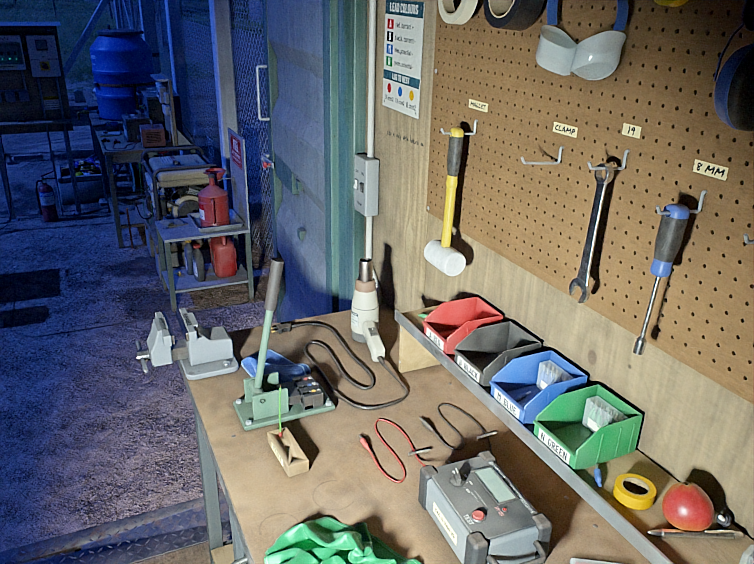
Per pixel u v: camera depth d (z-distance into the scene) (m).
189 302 4.095
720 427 0.981
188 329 1.589
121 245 4.912
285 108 2.934
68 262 4.649
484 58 1.345
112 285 4.306
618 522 0.979
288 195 3.150
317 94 2.444
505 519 1.094
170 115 4.722
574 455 1.062
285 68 2.889
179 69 6.395
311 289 2.767
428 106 1.621
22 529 2.361
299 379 1.544
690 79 0.914
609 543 1.159
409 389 1.597
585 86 1.098
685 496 0.942
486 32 1.325
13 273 4.453
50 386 3.207
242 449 1.376
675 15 0.920
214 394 1.561
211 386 1.592
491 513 1.106
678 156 0.951
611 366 1.173
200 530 2.366
